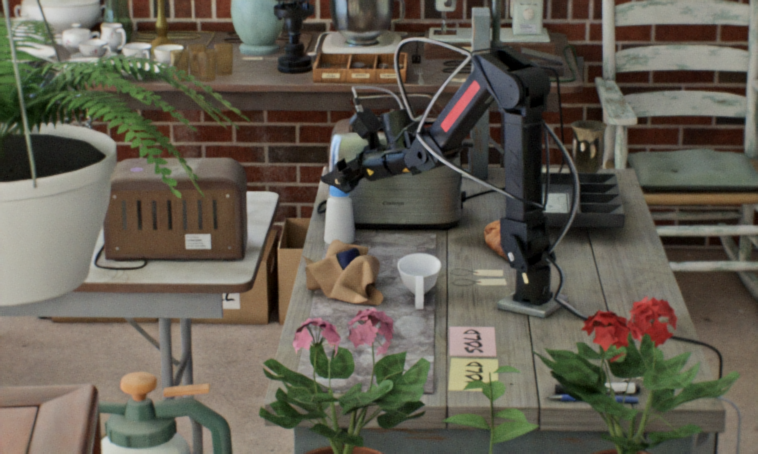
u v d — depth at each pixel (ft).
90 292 10.715
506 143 9.334
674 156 16.862
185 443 6.782
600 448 8.539
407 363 8.752
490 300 9.662
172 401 6.698
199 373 15.422
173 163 11.061
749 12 17.146
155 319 16.646
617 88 16.777
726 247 18.148
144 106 15.992
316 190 18.722
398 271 10.120
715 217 17.462
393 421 6.598
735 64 17.234
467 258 10.368
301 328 6.480
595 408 6.260
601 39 18.069
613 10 17.099
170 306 10.719
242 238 10.879
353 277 9.616
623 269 10.157
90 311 10.755
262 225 11.664
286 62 16.143
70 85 5.885
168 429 6.672
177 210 10.801
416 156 9.811
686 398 6.623
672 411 8.212
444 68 16.286
